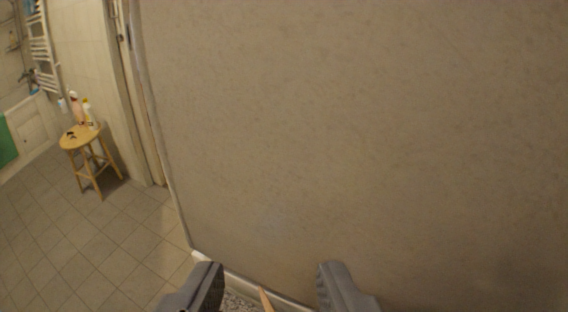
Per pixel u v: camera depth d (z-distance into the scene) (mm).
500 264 179
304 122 200
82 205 1674
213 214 327
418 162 174
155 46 225
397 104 161
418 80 146
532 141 124
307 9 153
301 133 207
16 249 1295
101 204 1695
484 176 154
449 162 163
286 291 355
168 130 280
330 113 187
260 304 425
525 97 116
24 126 1896
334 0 143
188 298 81
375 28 142
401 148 175
